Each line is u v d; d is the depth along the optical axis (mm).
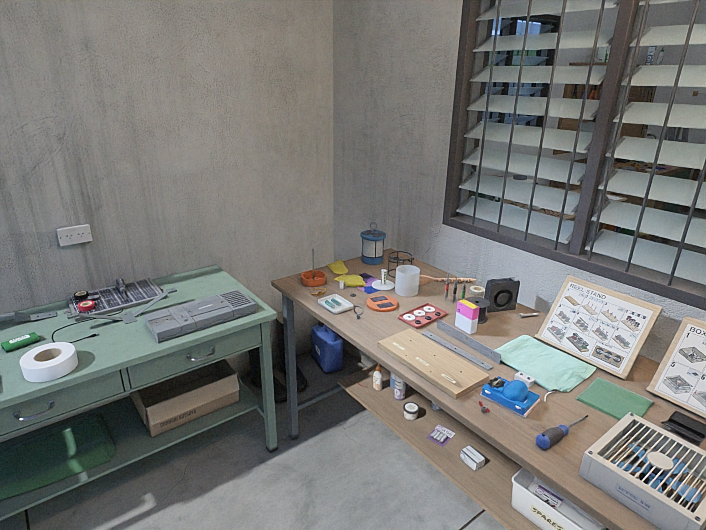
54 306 1944
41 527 1819
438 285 1947
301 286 1922
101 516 1867
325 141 2569
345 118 2466
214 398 2103
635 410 1224
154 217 2130
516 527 1621
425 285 1946
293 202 2566
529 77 1651
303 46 2314
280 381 2696
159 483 2019
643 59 4509
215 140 2191
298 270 2736
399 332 1590
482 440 2005
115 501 1933
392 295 1854
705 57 5412
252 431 2318
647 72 1390
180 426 2058
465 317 1584
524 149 3759
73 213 1924
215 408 2149
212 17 2014
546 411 1224
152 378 1699
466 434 2038
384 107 2209
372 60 2202
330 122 2550
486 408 1215
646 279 1444
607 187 1506
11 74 1665
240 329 1834
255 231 2477
